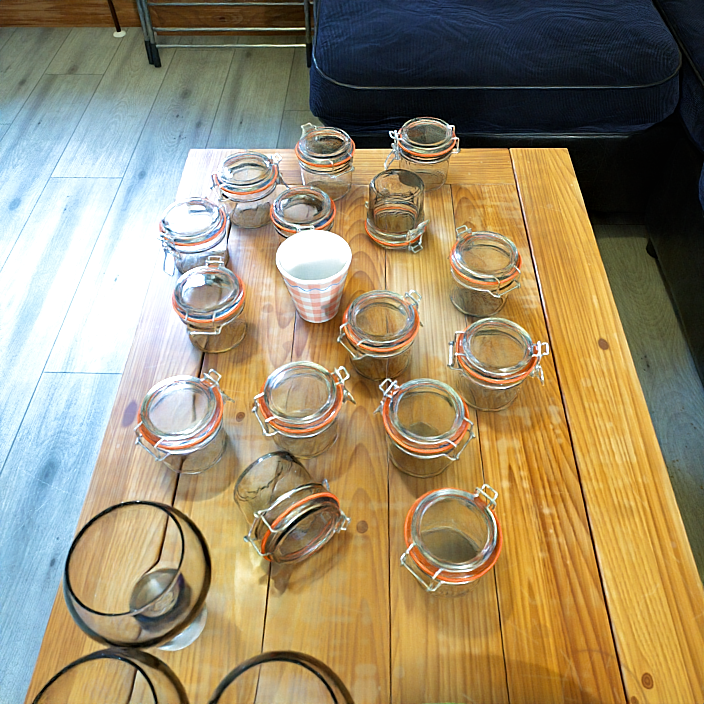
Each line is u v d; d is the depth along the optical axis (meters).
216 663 0.556
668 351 1.279
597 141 1.309
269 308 0.809
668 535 0.619
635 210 1.445
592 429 0.692
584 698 0.533
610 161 1.343
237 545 0.620
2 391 1.253
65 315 1.372
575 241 0.874
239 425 0.704
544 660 0.552
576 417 0.702
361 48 1.201
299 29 1.924
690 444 1.150
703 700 0.532
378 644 0.562
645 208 1.438
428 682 0.543
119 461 0.680
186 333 0.788
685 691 0.536
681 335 1.304
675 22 1.324
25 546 1.059
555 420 0.699
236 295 0.719
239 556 0.614
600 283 0.825
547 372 0.739
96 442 1.178
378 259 0.858
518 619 0.573
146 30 1.944
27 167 1.699
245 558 0.612
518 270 0.734
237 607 0.584
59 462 1.154
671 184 1.297
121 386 0.740
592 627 0.567
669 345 1.289
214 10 2.059
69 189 1.637
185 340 0.781
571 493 0.646
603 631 0.565
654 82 1.178
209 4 1.888
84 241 1.515
